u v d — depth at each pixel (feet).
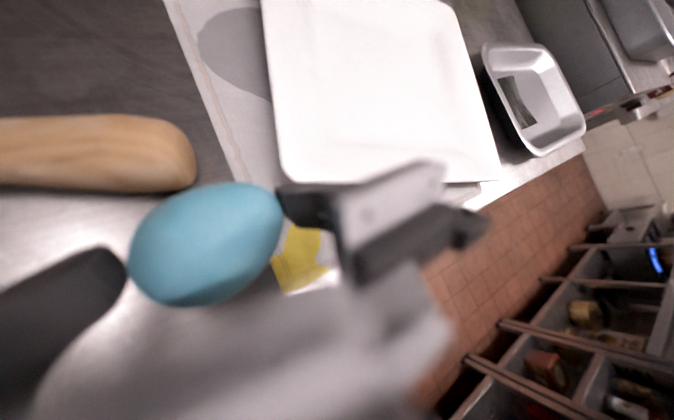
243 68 0.497
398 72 0.681
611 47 1.112
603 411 2.692
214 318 0.378
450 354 3.885
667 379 2.599
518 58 1.036
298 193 0.280
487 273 4.726
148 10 0.441
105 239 0.342
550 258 5.870
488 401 3.202
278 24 0.481
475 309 4.360
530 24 1.351
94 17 0.399
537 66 1.167
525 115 0.983
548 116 1.115
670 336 3.136
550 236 6.108
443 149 0.667
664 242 5.160
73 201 0.336
